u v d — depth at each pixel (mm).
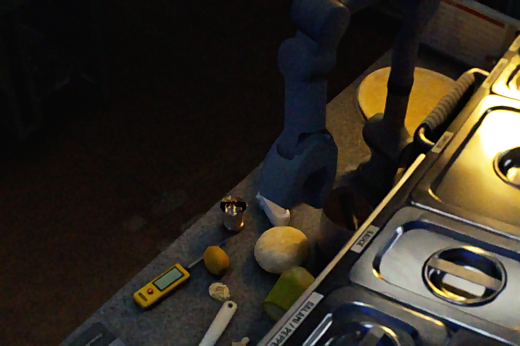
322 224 1154
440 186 871
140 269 2212
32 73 2310
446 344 650
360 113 1502
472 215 802
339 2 894
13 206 2377
